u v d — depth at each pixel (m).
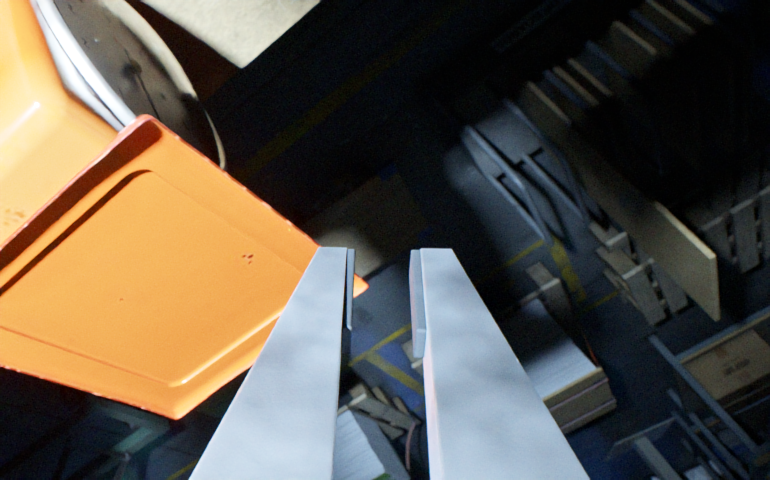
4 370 2.542
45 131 0.357
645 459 6.528
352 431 3.416
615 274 3.234
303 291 0.170
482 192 2.624
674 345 4.759
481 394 0.133
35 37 0.374
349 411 3.445
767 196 2.714
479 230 2.826
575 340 4.105
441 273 0.168
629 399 5.444
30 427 2.915
